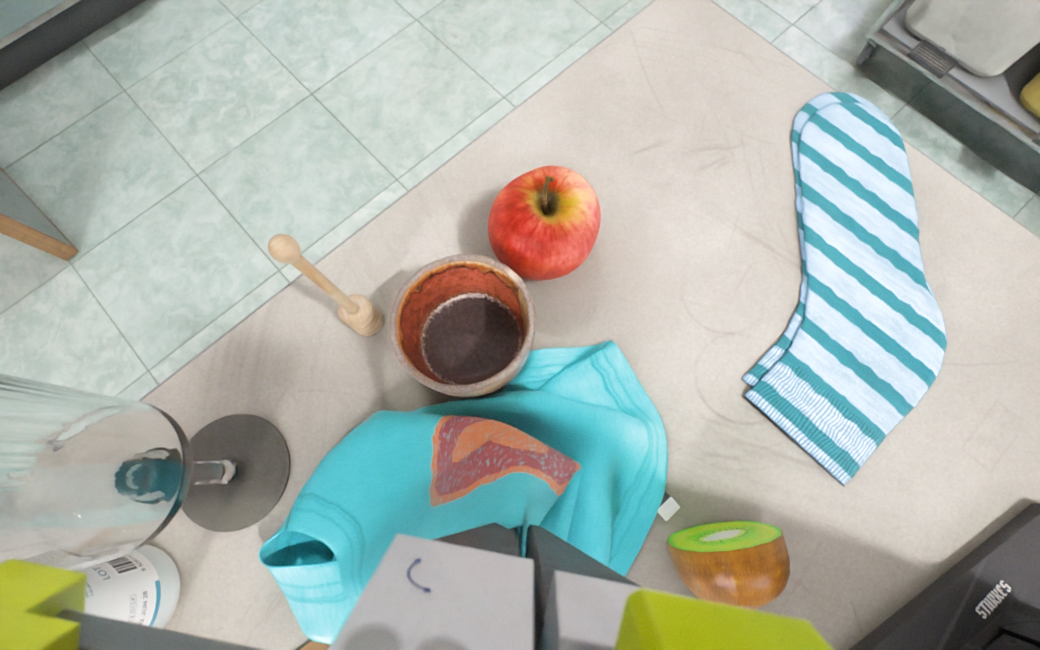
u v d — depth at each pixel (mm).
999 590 229
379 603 54
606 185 303
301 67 1278
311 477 243
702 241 291
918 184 298
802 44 1258
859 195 292
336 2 1335
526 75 1254
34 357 1082
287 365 277
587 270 288
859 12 1281
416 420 238
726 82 321
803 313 275
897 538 245
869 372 263
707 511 250
